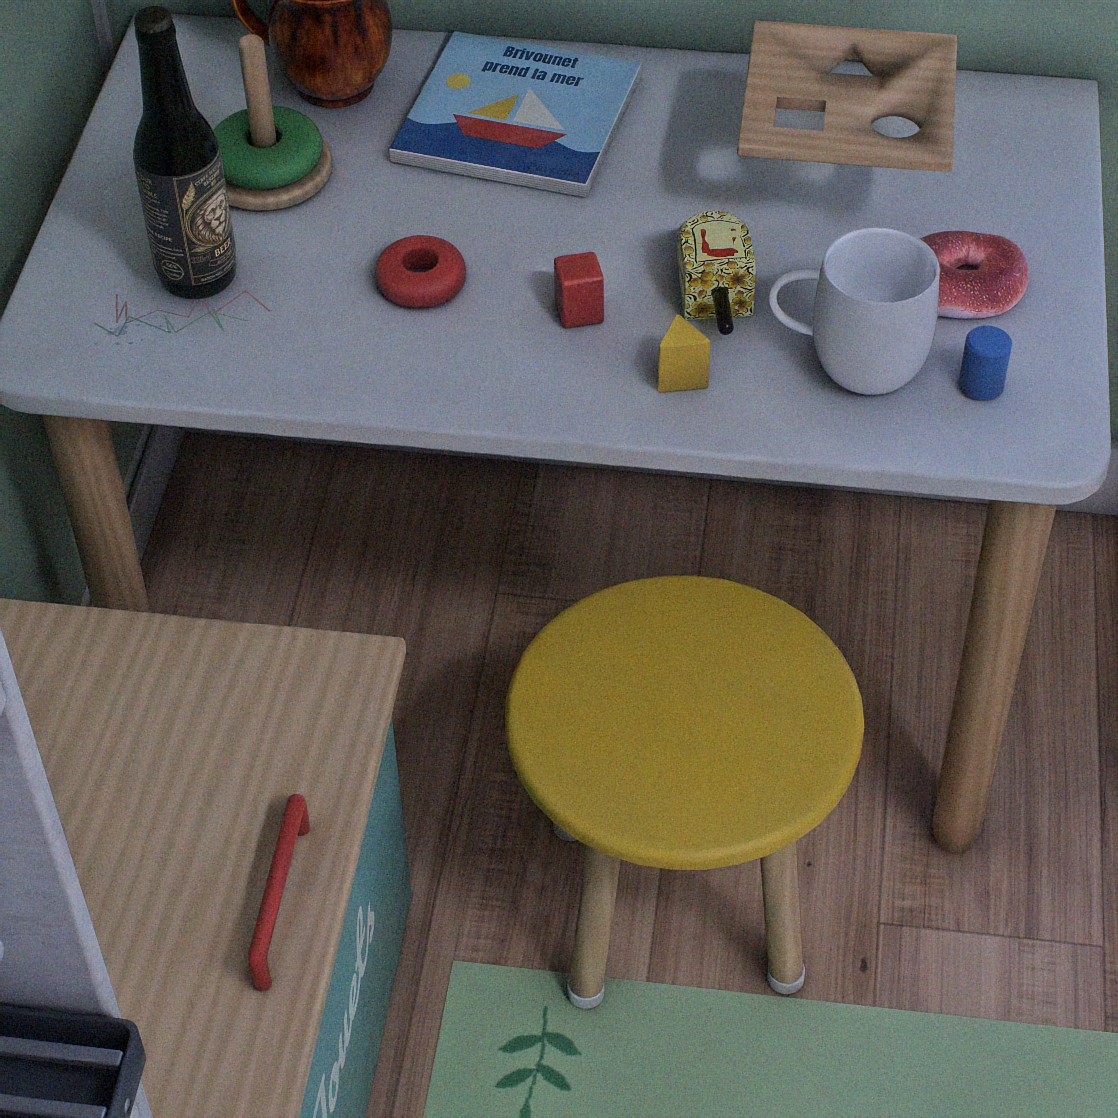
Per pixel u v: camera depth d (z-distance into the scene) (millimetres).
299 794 1508
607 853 1643
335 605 2132
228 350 1637
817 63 1656
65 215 1738
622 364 1623
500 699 2056
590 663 1740
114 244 1715
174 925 1483
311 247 1710
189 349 1638
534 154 1758
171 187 1587
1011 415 1585
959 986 1856
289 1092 1402
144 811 1543
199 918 1486
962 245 1673
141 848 1523
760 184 1752
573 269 1623
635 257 1698
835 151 1589
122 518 1774
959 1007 1843
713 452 1565
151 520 2190
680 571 2155
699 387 1603
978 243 1674
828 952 1878
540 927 1898
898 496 2215
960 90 1827
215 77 1850
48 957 1004
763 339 1638
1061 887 1917
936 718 2036
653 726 1700
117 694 1609
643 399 1599
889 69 1650
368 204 1742
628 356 1628
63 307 1670
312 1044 1429
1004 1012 1839
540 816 1972
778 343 1635
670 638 1755
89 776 1562
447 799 1985
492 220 1728
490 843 1954
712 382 1610
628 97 1812
